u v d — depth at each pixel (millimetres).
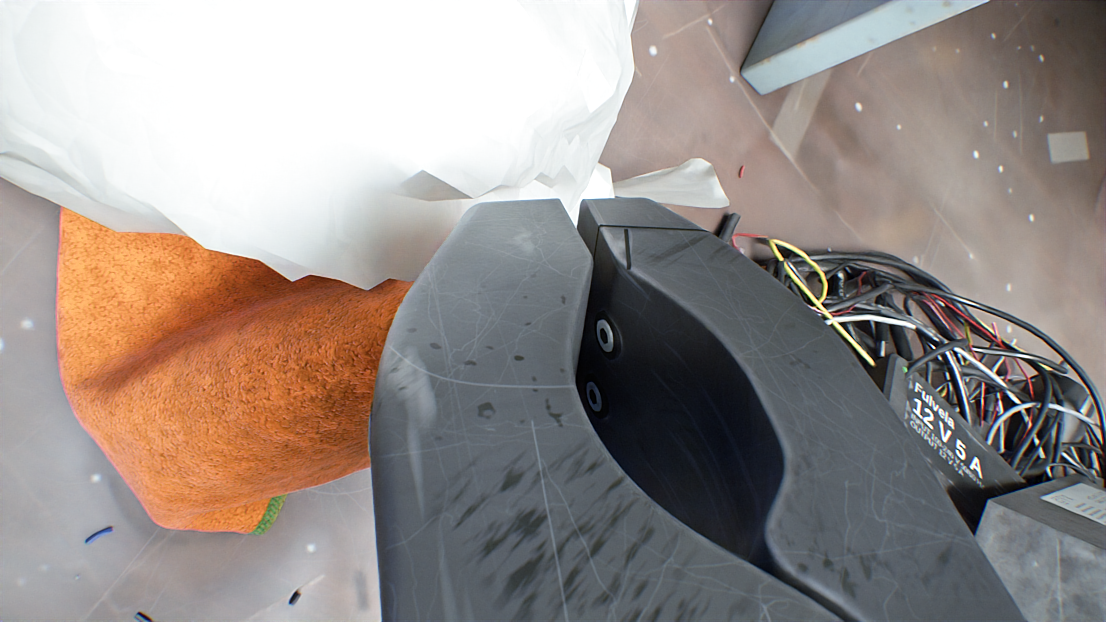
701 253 132
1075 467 426
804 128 434
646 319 127
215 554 272
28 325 251
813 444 98
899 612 83
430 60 171
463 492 89
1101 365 561
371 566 298
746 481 109
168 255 269
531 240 133
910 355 411
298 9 154
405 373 101
